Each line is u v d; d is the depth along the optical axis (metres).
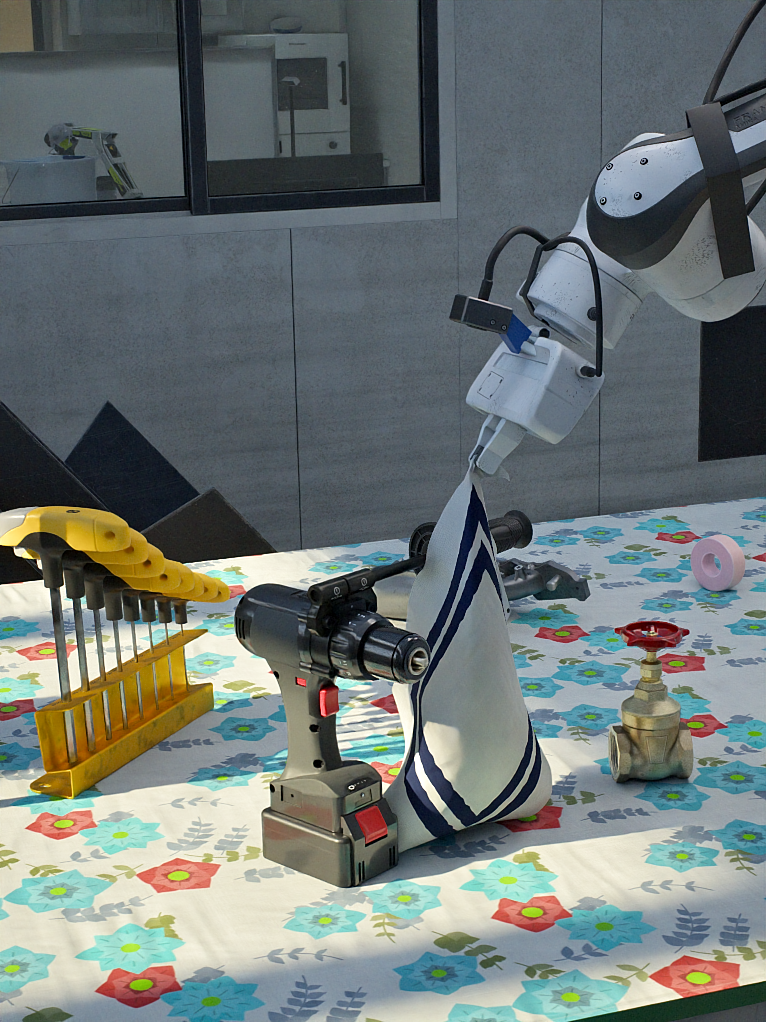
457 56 5.368
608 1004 1.431
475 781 1.669
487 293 1.636
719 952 1.505
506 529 1.739
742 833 1.720
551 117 5.507
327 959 1.508
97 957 1.520
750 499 2.875
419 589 1.698
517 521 1.756
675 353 5.823
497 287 5.571
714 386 4.252
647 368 5.801
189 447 5.361
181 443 5.350
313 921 1.572
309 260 5.356
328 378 5.456
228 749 1.944
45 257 5.102
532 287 1.648
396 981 1.472
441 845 1.709
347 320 5.435
